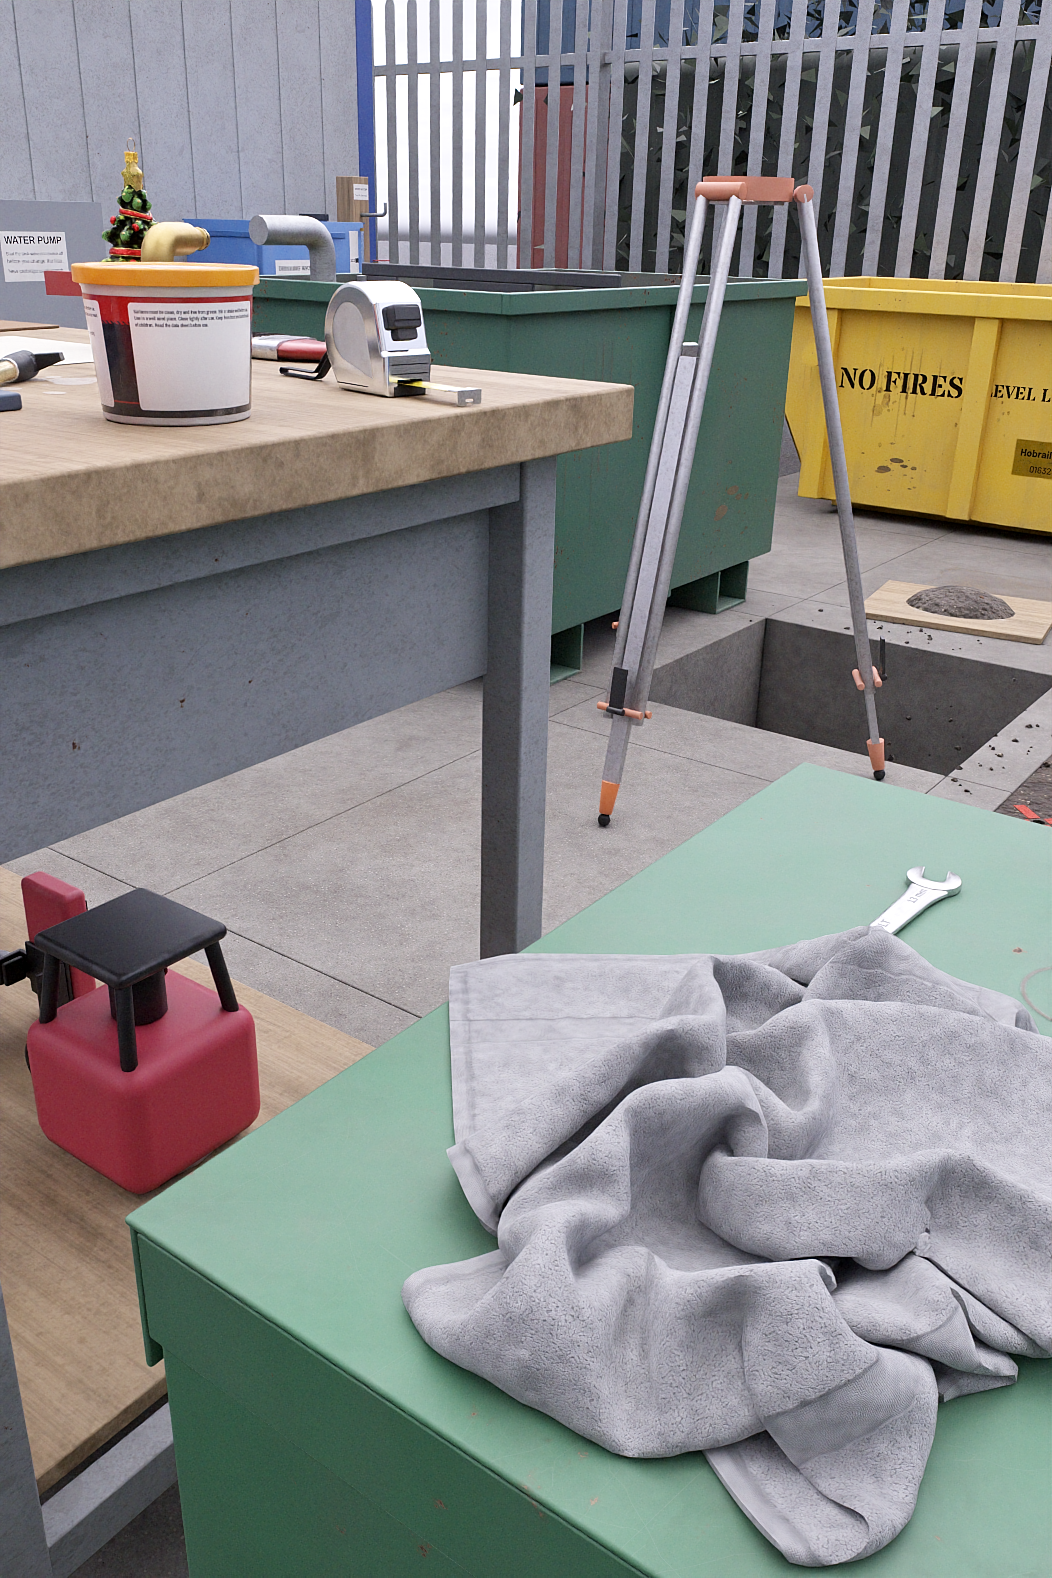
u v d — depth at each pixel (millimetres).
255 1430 504
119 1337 979
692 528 3401
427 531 934
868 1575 381
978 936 728
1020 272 7344
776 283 3387
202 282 698
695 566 3467
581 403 918
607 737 2747
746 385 3439
